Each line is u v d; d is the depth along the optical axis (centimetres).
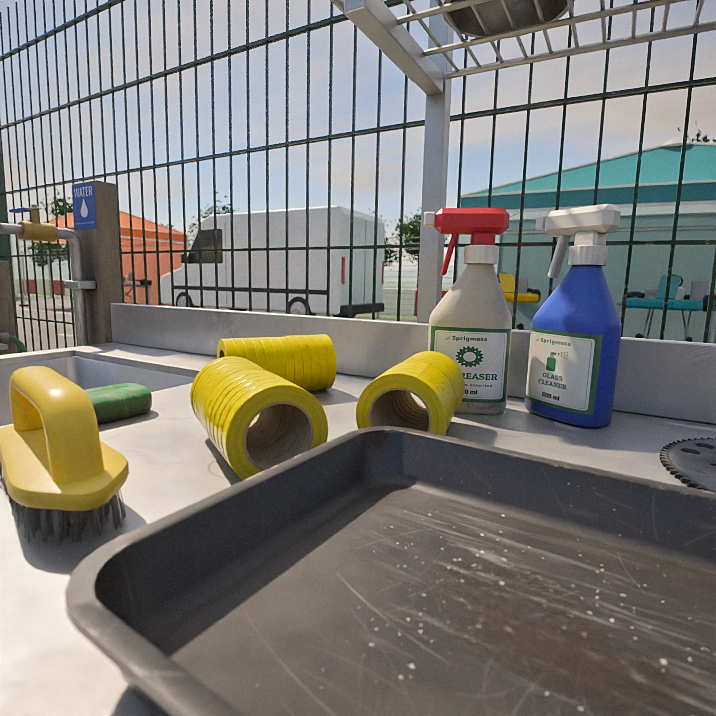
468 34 52.9
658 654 17.7
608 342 46.1
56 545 24.5
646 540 24.9
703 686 16.2
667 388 51.6
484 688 16.2
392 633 18.8
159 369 79.0
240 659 17.3
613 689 16.2
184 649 17.6
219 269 1075.2
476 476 30.3
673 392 51.4
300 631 18.8
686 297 798.3
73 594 15.4
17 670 16.8
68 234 98.7
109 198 102.1
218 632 18.6
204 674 16.5
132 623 17.8
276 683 16.2
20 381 29.5
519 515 28.4
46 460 27.6
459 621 19.5
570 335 47.6
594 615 19.9
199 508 21.5
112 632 13.8
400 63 54.3
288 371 56.1
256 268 1019.0
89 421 25.8
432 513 28.8
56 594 21.0
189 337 89.9
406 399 48.6
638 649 18.0
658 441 44.1
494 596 21.1
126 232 1294.9
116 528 26.5
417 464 32.7
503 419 50.6
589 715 15.1
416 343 66.2
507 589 21.6
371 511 28.9
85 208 101.9
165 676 12.3
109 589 17.1
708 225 816.6
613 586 21.9
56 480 24.6
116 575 17.6
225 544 22.3
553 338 49.3
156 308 93.8
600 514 26.3
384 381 37.0
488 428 47.3
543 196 676.8
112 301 105.2
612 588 21.7
